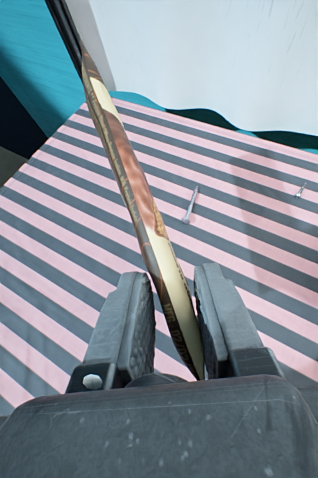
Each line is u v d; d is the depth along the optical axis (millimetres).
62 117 769
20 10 470
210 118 460
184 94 327
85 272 248
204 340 78
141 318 72
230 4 227
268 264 232
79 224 276
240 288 224
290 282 222
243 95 280
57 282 246
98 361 53
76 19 298
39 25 479
